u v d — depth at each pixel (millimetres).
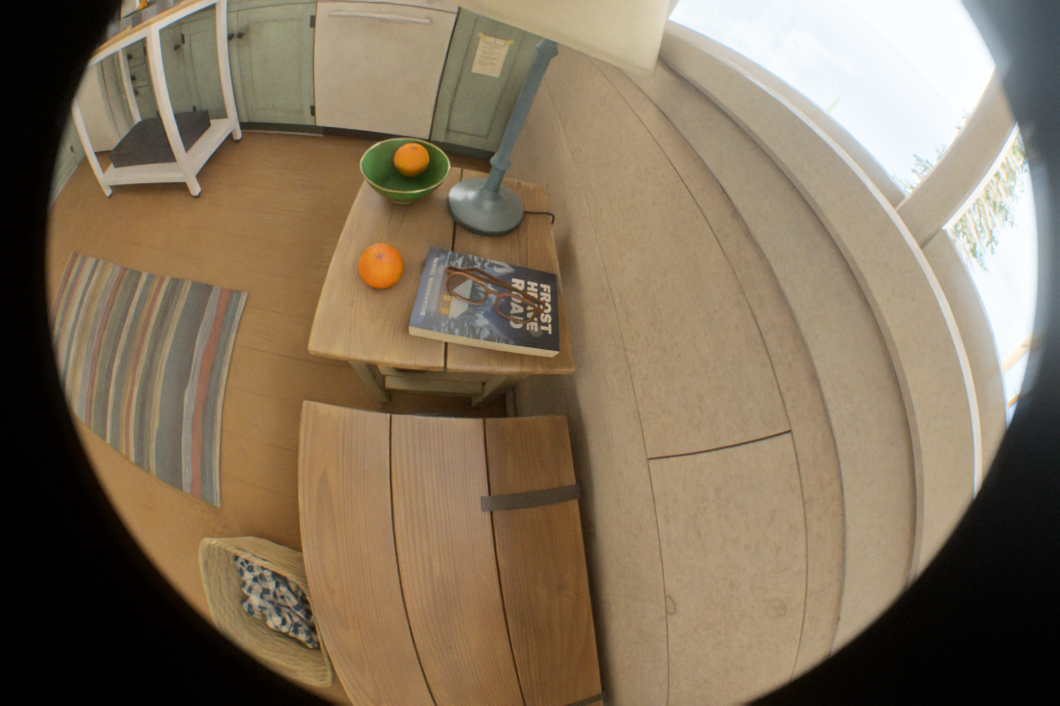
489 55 1007
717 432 228
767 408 187
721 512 186
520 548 285
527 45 984
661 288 348
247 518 306
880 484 62
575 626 204
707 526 192
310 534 190
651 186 388
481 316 373
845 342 128
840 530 74
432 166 487
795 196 179
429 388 617
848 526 66
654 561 225
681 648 104
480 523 294
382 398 661
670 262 340
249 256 739
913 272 73
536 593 239
